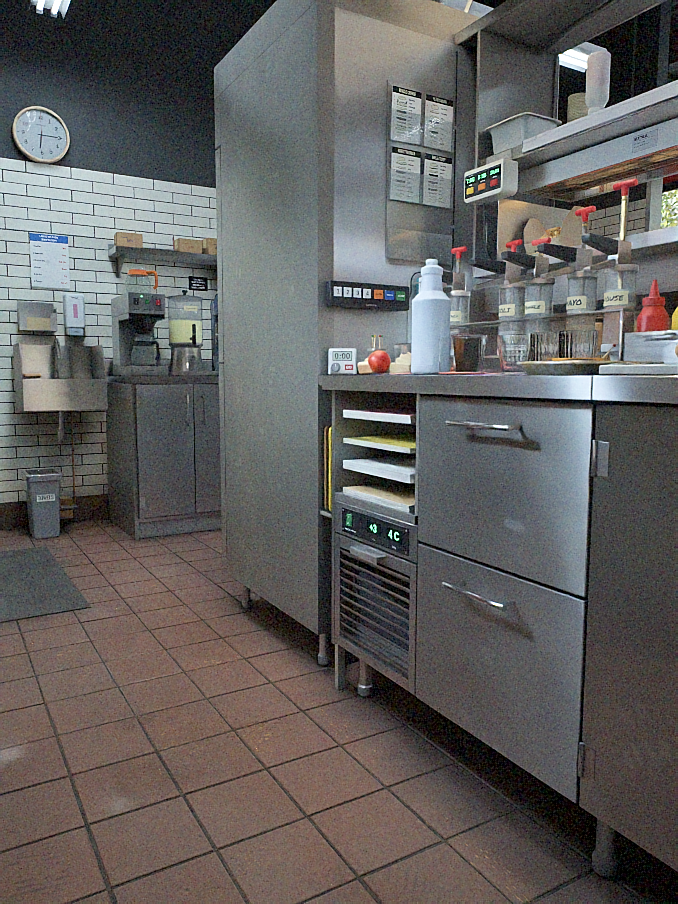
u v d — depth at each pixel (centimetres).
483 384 131.0
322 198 192.8
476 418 137.2
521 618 129.4
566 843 134.1
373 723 179.5
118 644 231.7
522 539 128.1
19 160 389.1
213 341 437.2
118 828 137.9
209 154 443.5
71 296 400.0
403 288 205.3
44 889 121.5
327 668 213.3
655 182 469.2
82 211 408.3
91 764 160.4
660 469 102.8
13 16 380.7
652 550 104.7
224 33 440.9
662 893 120.8
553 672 123.2
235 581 302.6
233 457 257.0
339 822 139.8
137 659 219.5
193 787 151.5
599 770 115.6
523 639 129.2
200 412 385.2
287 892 120.9
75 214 406.6
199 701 191.4
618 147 176.4
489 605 130.3
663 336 131.0
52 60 392.6
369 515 173.9
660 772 105.6
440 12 209.1
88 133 405.8
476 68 215.6
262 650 226.8
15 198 389.9
